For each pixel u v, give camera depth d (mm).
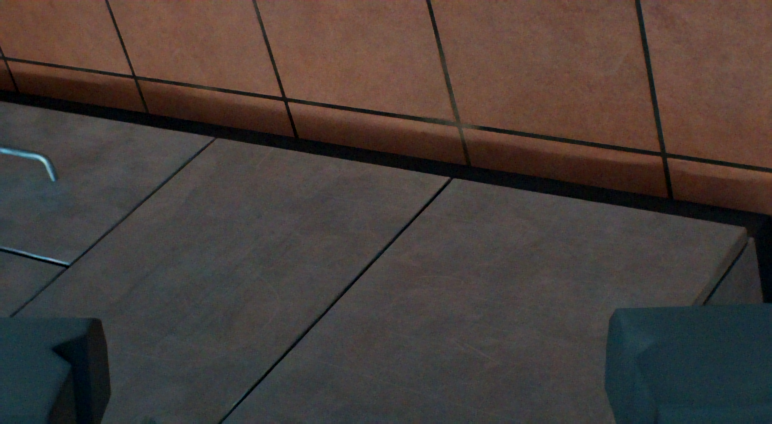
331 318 1856
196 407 1779
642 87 1932
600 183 2063
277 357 1820
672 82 1902
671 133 1948
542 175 2114
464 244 1915
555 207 1934
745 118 1872
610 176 2046
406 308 1838
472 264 1878
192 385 1814
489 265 1869
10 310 2029
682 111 1918
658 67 1901
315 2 2167
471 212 1968
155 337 1907
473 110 2116
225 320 1902
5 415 81
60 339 91
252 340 1857
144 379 1844
